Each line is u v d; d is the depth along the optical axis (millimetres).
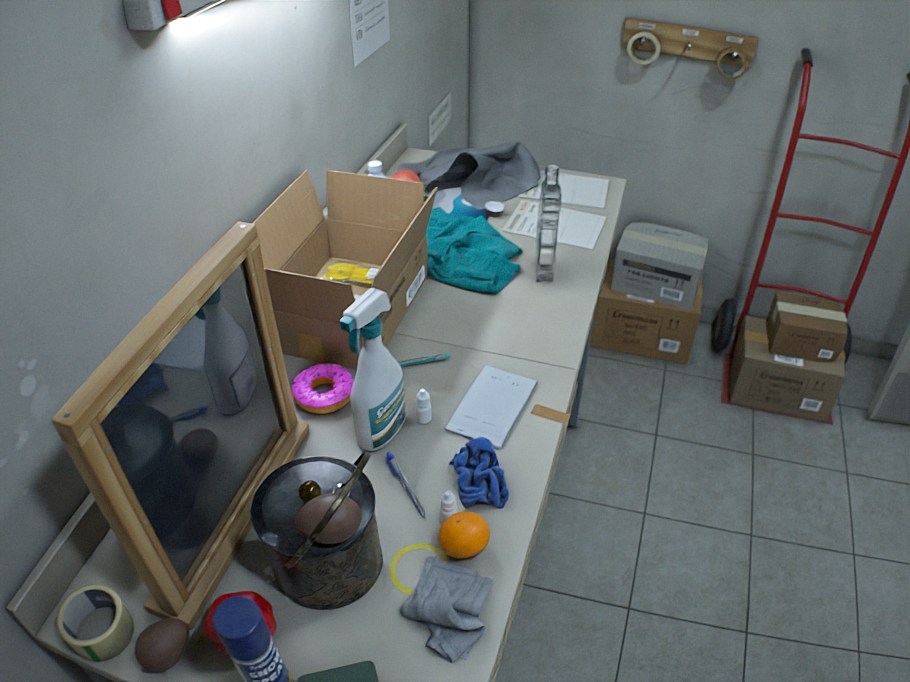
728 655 1758
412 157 1902
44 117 757
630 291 2532
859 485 2182
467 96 2478
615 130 2424
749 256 2576
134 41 875
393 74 1788
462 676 849
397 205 1410
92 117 837
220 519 995
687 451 2303
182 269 1105
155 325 747
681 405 2463
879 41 1959
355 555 871
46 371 847
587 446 2319
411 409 1199
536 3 2218
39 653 884
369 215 1437
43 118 756
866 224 2352
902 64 1977
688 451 2303
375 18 1601
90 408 657
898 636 1764
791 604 1866
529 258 1542
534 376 1264
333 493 828
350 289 1129
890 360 2652
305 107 1386
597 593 1911
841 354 2333
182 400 854
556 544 2034
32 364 820
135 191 955
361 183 1407
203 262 838
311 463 928
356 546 863
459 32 2239
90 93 822
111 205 912
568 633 1819
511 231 1618
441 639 877
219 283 849
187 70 1003
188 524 911
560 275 1496
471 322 1375
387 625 901
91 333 922
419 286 1447
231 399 972
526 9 2239
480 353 1308
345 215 1452
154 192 997
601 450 2307
